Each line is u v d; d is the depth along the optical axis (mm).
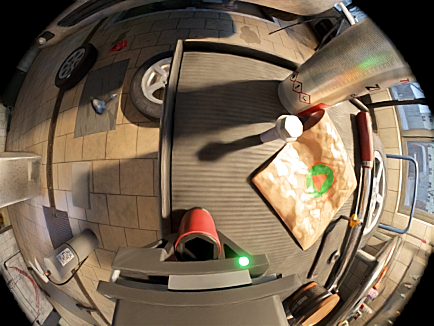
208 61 145
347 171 157
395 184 496
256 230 179
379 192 414
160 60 705
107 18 566
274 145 168
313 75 89
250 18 836
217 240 93
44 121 730
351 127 181
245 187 170
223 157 163
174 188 162
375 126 638
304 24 869
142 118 919
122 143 925
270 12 372
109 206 969
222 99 155
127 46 778
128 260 62
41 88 588
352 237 196
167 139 139
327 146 148
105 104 855
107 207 968
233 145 163
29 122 639
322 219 189
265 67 153
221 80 151
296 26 877
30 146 715
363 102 679
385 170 364
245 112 159
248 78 154
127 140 927
